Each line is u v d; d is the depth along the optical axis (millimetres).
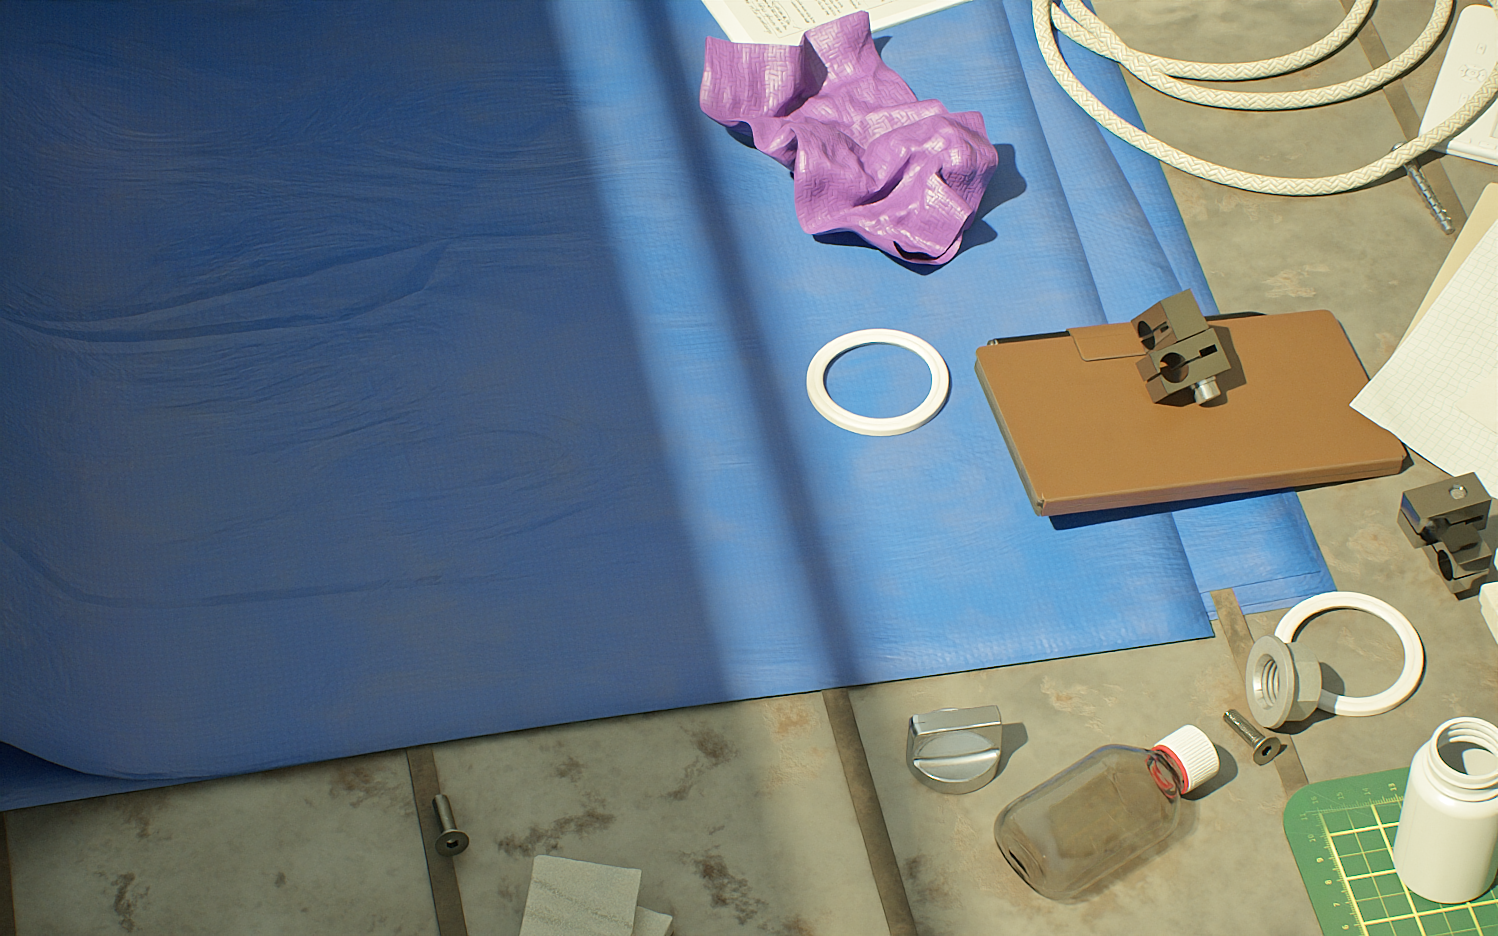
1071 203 2001
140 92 2036
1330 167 2024
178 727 1752
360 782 1739
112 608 1796
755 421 1891
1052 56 2068
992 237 1982
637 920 1674
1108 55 2076
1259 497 1858
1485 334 1935
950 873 1704
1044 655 1788
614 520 1846
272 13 2102
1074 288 1957
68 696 1743
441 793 1734
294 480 1861
